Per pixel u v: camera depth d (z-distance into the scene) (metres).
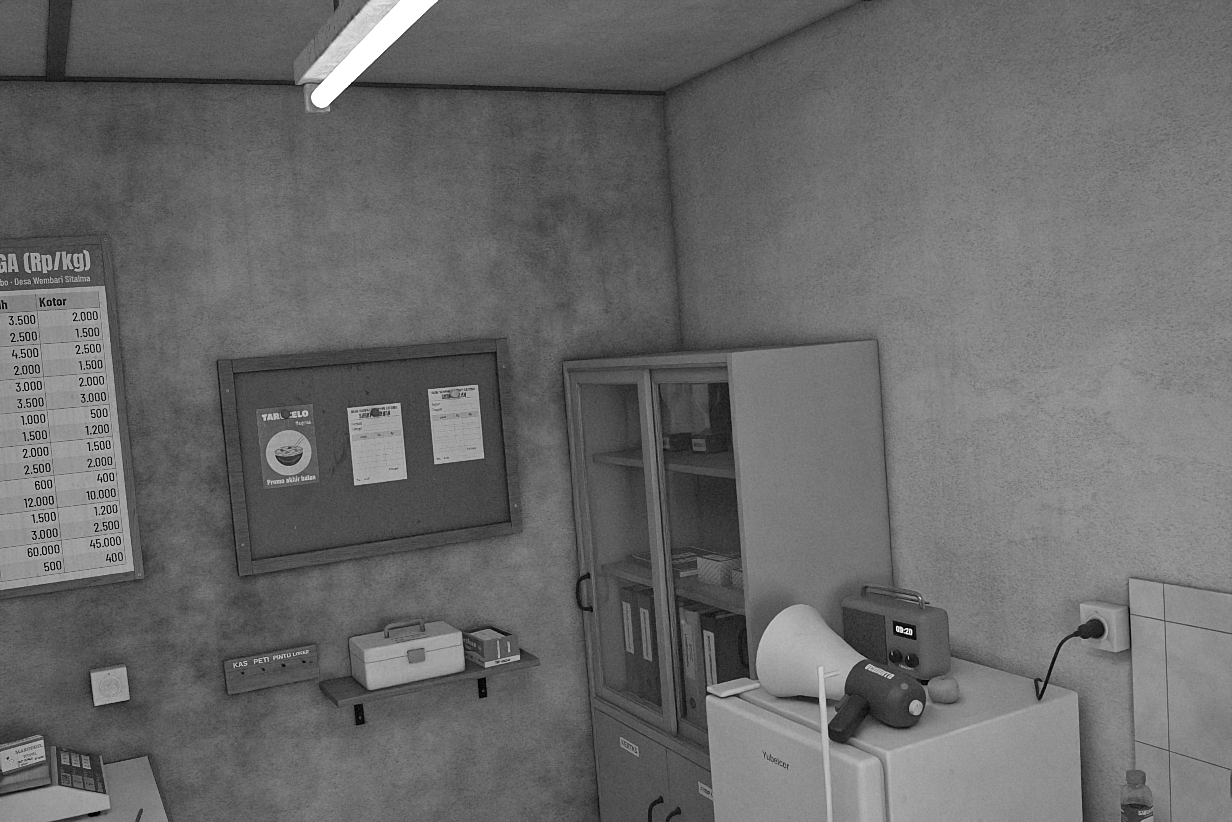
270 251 2.968
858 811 1.989
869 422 2.718
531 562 3.321
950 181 2.465
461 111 3.205
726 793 2.388
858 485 2.705
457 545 3.216
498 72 3.076
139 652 2.830
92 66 2.654
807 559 2.639
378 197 3.099
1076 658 2.279
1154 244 2.030
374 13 1.322
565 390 3.333
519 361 3.295
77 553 2.753
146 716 2.839
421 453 3.151
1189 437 2.003
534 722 3.332
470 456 3.217
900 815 2.019
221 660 2.923
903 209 2.606
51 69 2.612
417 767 3.168
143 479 2.832
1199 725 2.021
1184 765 2.056
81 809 2.412
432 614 3.184
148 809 2.465
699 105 3.323
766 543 2.585
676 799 2.966
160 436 2.850
